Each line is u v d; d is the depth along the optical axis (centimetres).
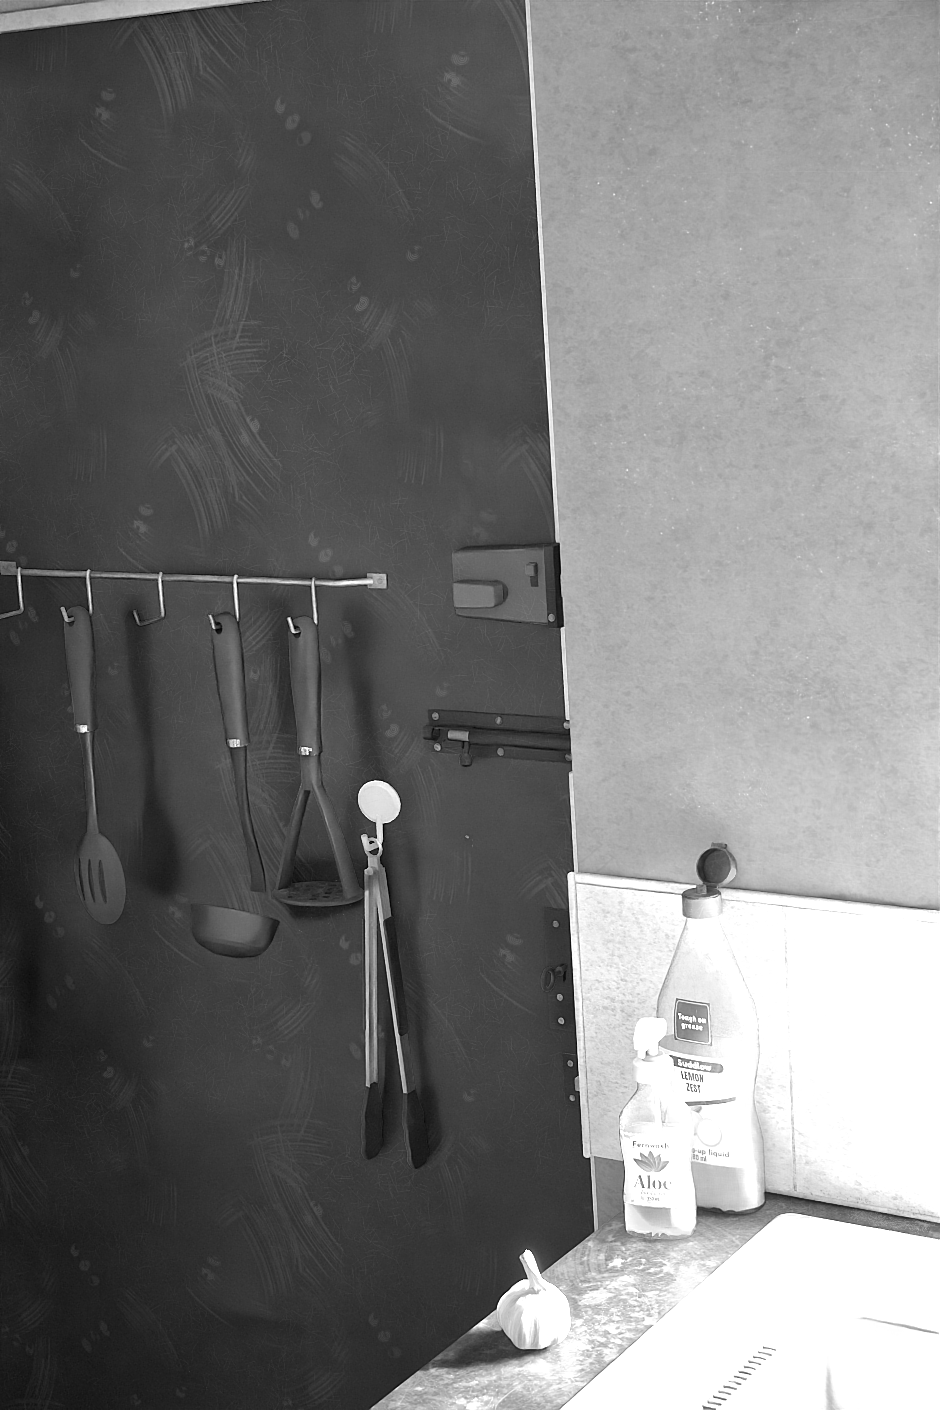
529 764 220.2
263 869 236.4
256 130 222.0
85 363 238.7
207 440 232.5
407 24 211.2
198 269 228.9
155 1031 252.1
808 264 187.2
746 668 197.3
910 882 193.3
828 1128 201.1
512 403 213.4
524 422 213.1
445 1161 235.0
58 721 250.5
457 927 228.4
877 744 192.4
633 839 206.5
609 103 193.5
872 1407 184.7
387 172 215.4
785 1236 196.0
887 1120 198.0
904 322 184.0
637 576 201.0
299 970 239.9
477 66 208.3
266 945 232.6
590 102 194.4
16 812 256.4
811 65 183.8
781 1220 198.5
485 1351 180.0
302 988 240.2
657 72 190.7
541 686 217.8
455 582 214.2
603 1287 189.3
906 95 180.3
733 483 194.5
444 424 217.6
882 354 185.5
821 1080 200.5
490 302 212.5
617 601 202.5
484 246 211.6
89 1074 258.6
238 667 230.1
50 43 232.8
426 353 217.1
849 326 186.4
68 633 239.8
